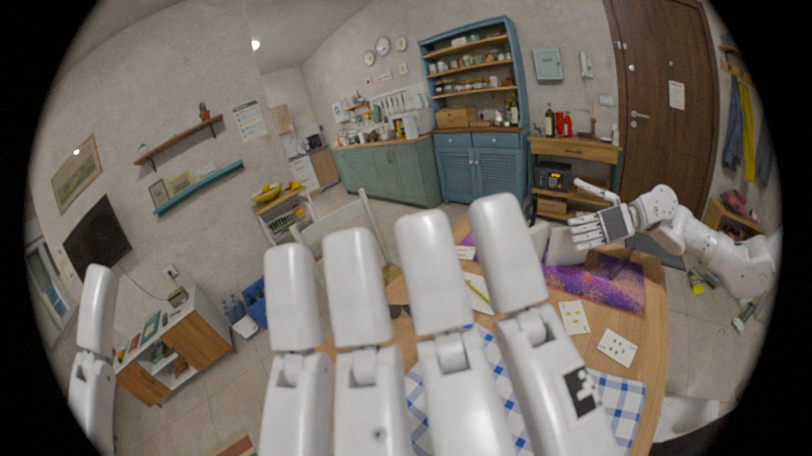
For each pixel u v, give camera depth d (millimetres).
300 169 3898
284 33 2041
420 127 2145
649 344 219
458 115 1934
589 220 393
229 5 806
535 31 1181
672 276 804
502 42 1391
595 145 1164
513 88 1495
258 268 1637
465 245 672
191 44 758
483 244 51
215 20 797
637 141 1051
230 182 1347
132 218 786
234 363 1168
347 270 51
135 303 807
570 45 1059
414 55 2102
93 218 448
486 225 51
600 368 247
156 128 805
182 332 895
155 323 830
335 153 3279
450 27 1640
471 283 529
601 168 1417
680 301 635
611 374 226
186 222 1139
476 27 1312
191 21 653
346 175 3394
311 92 3936
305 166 3956
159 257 990
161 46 570
